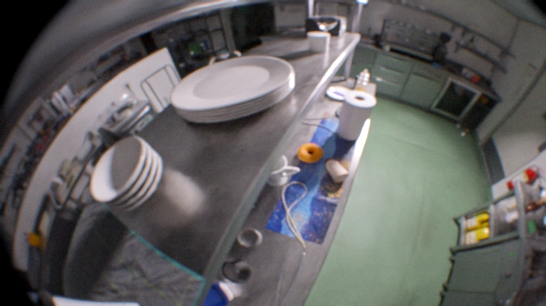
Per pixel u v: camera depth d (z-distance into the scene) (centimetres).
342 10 168.6
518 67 85.8
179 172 26.8
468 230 122.1
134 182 18.6
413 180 171.9
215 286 42.9
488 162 175.2
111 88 106.8
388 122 218.6
